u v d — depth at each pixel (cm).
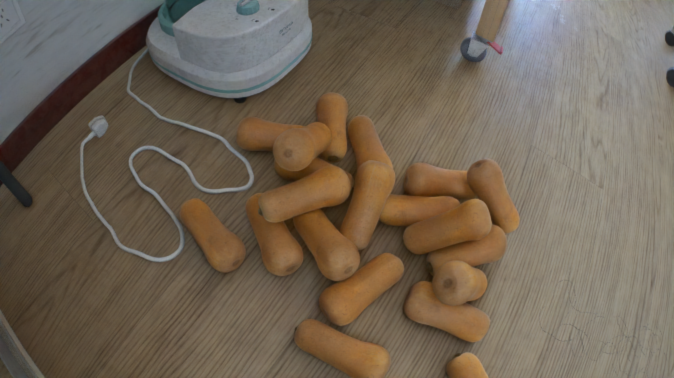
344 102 68.7
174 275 54.9
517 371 46.8
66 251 55.5
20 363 36.3
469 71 82.5
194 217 55.5
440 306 48.3
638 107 81.1
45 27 58.2
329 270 49.8
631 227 60.2
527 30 95.2
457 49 86.9
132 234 58.3
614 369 44.4
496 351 48.9
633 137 74.4
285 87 77.4
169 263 56.0
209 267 56.0
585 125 75.3
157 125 71.4
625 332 48.1
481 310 49.6
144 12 80.9
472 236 50.1
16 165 64.3
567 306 52.2
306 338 46.3
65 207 60.3
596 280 54.4
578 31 99.2
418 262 57.4
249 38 63.3
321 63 81.8
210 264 53.1
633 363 44.4
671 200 63.8
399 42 87.1
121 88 77.4
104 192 62.5
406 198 58.5
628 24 110.0
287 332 51.0
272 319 52.0
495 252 53.1
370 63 82.2
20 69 57.1
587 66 88.6
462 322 47.6
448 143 70.5
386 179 55.2
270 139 64.6
